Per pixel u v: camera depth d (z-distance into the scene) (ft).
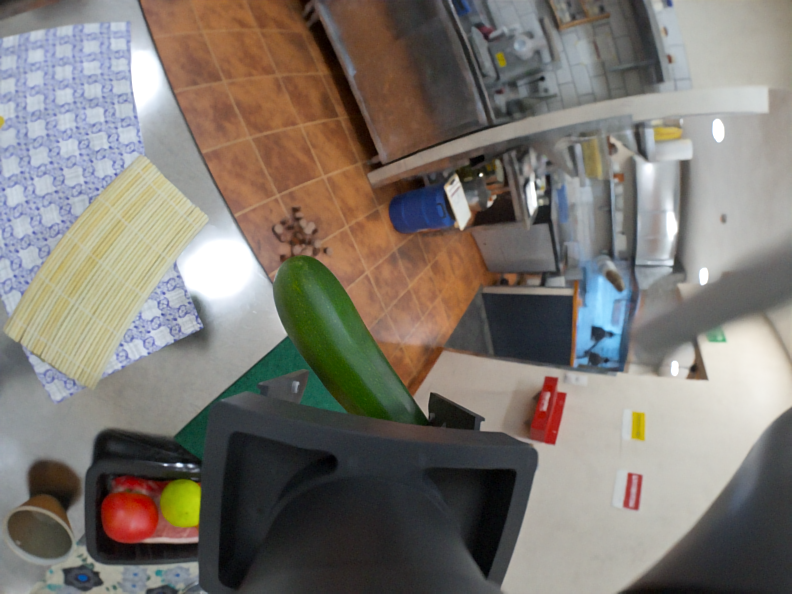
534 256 8.772
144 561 0.503
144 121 0.665
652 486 2.469
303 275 0.529
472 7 2.848
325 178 4.620
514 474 0.213
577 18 2.791
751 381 2.383
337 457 0.199
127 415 0.671
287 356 1.193
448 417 0.418
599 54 3.003
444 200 5.032
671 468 2.478
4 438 0.297
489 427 4.922
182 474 0.694
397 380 0.510
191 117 2.761
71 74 0.399
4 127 0.266
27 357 0.413
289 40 3.666
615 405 3.955
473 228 5.970
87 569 0.371
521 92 4.372
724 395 2.650
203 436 0.877
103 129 0.555
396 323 6.290
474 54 2.974
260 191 3.708
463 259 8.975
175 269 0.826
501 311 10.223
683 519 1.783
